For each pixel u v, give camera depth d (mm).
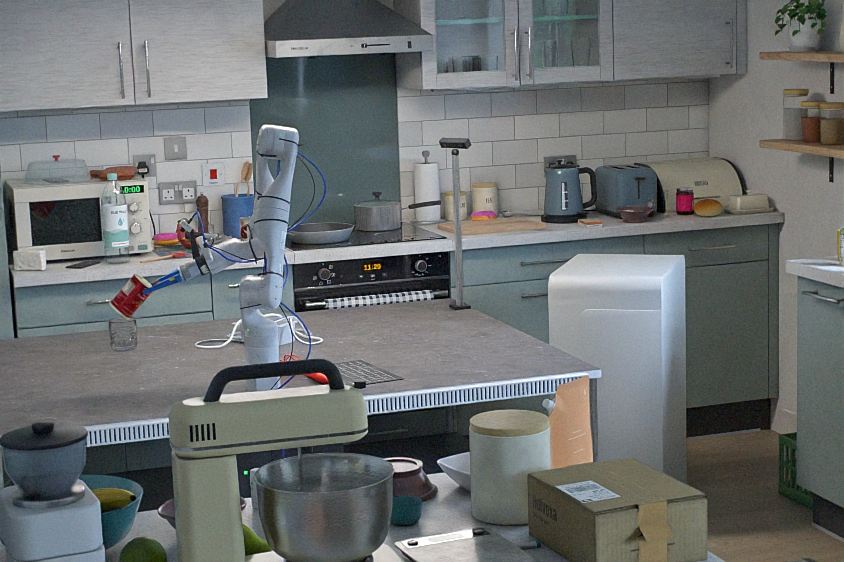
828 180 6048
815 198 6143
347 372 4671
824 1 5971
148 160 6131
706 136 6883
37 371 4841
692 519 2425
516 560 2407
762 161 6491
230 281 5724
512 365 4697
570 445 2763
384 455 5582
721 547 5206
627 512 2382
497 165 6600
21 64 5627
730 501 5679
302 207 6362
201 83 5838
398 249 5868
